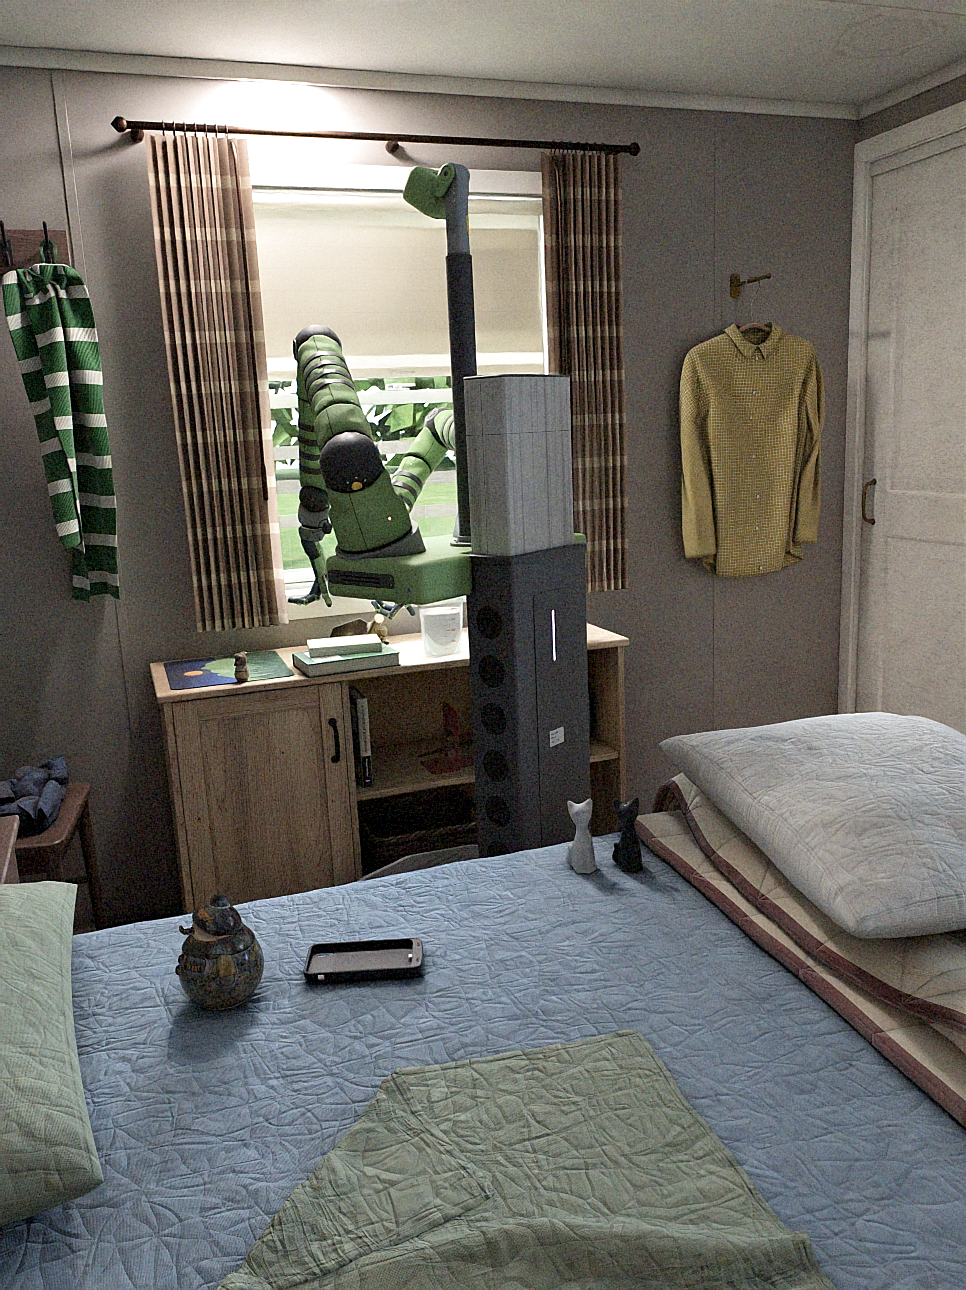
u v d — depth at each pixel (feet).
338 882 8.609
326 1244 2.866
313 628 9.450
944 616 10.127
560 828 6.937
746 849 4.943
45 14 7.273
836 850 4.037
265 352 8.560
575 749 6.986
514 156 9.274
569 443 6.659
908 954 3.895
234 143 8.199
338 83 8.628
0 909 4.059
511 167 9.283
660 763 10.993
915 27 8.290
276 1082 3.649
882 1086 3.473
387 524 6.435
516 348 9.686
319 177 8.707
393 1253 2.803
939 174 9.559
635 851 5.162
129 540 8.770
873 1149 3.177
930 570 10.232
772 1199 2.998
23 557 8.515
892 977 3.816
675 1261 2.706
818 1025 3.829
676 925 4.629
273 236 8.796
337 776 8.434
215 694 7.934
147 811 9.236
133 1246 2.936
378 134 8.587
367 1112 3.372
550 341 9.411
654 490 10.369
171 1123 3.449
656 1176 3.076
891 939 4.021
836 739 5.023
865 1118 3.325
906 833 4.032
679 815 5.736
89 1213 3.065
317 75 8.561
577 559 6.772
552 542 6.633
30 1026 3.404
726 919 4.674
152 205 8.079
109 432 8.561
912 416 10.226
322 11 7.441
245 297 8.460
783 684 11.345
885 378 10.506
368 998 4.145
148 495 8.755
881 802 4.218
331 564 6.619
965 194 9.342
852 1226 2.888
